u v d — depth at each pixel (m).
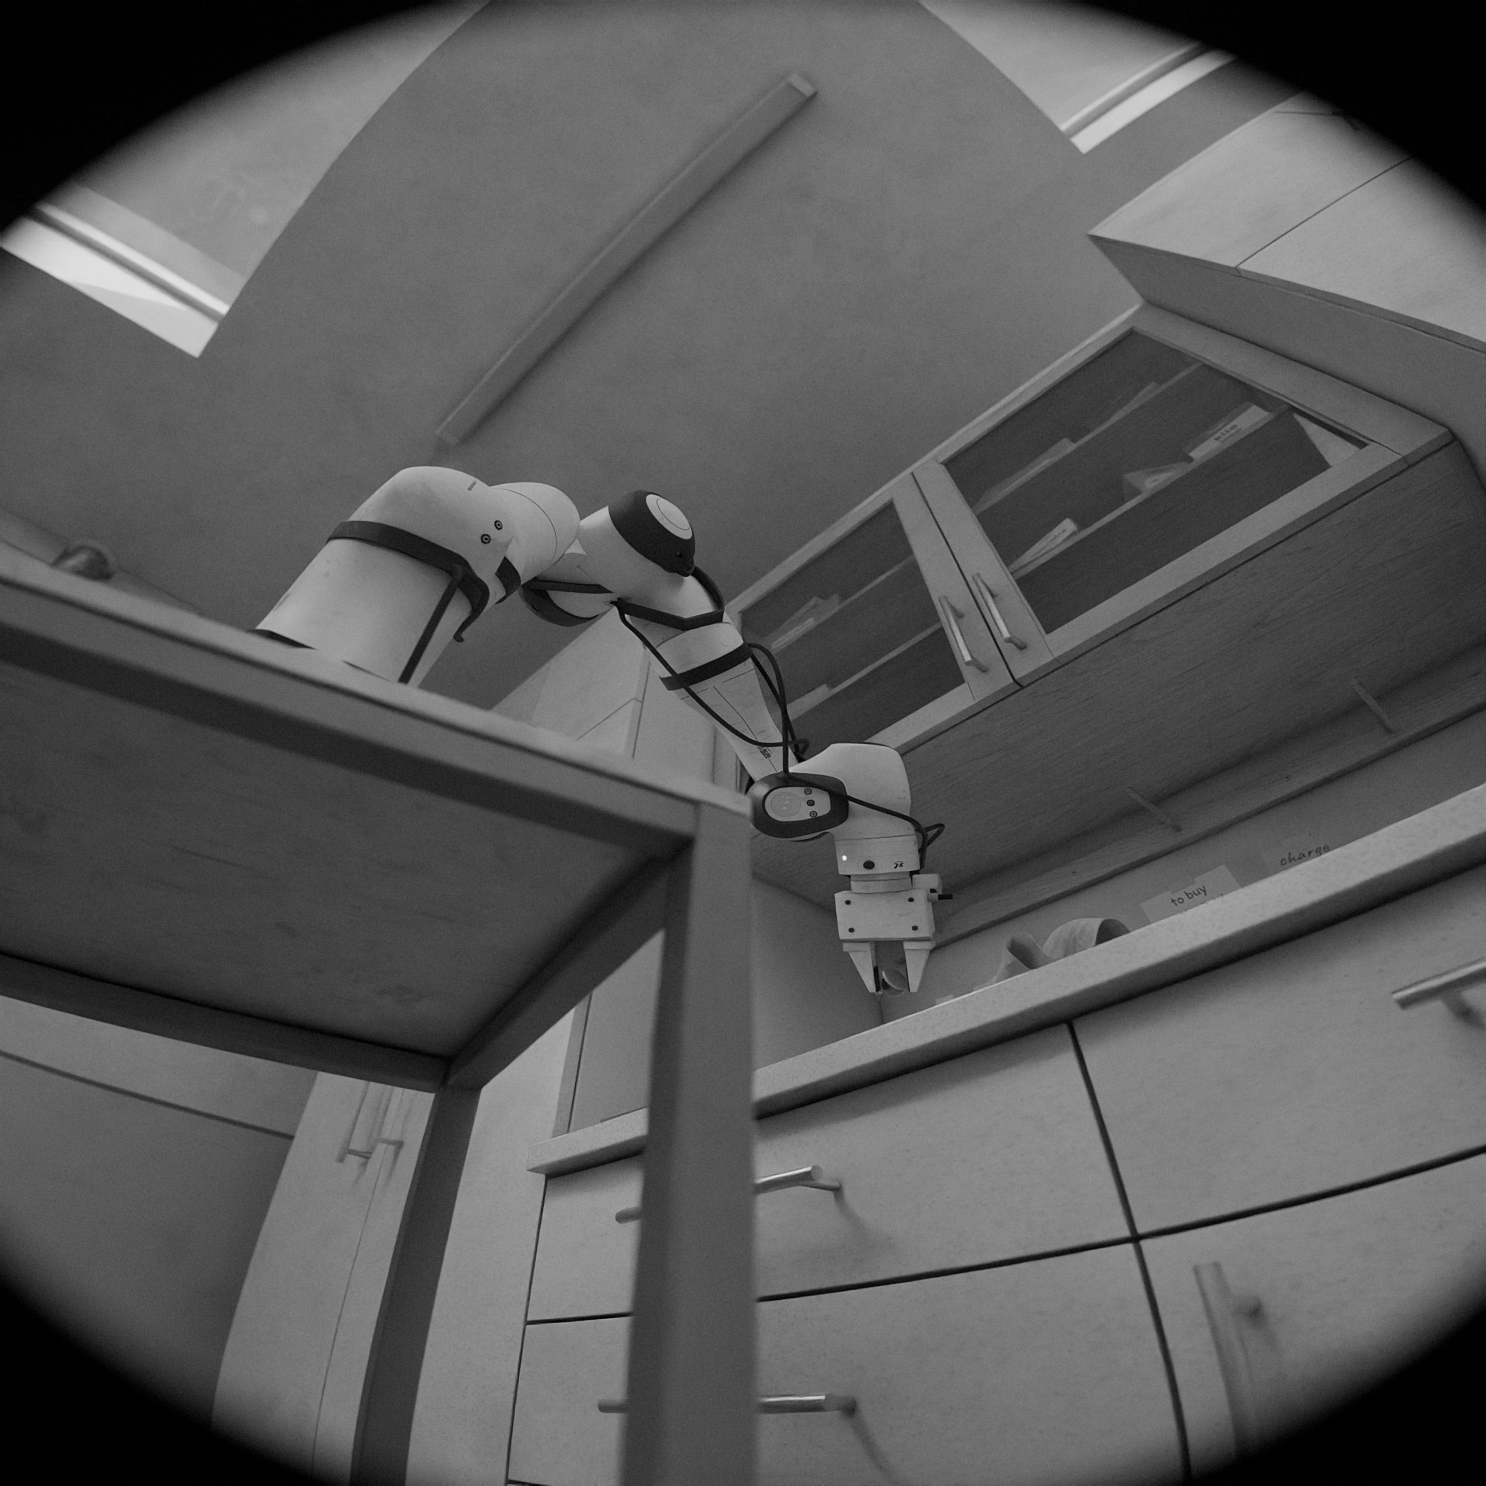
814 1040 1.176
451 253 1.695
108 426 1.957
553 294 1.774
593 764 0.335
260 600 2.396
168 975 0.471
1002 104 1.470
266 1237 1.153
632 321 1.826
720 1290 0.203
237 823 0.360
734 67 1.422
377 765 0.299
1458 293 0.615
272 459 2.057
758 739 1.036
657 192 1.613
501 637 2.517
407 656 0.545
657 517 0.863
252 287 1.723
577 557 0.875
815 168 1.579
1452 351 0.629
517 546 0.735
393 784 0.340
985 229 1.670
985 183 1.596
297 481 2.108
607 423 2.014
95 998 0.466
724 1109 0.246
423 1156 0.498
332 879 0.392
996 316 1.817
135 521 2.175
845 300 1.794
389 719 0.301
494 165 1.558
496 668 2.610
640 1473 0.167
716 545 2.282
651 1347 0.191
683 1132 0.234
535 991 0.445
